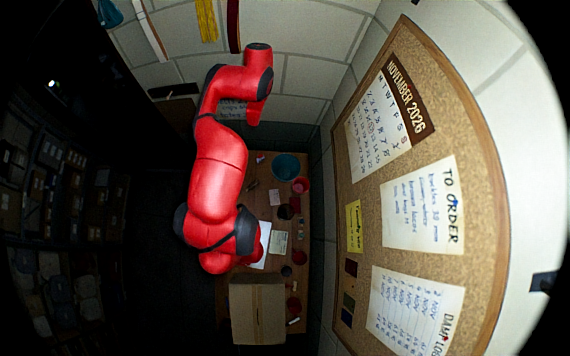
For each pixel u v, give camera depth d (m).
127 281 1.444
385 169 0.355
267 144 1.203
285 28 0.399
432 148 0.215
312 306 0.843
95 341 0.507
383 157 0.361
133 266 1.523
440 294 0.156
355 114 0.495
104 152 1.154
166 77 0.546
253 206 1.061
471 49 0.090
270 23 0.380
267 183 1.109
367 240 0.408
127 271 1.485
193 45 0.428
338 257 0.566
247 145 1.219
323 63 0.535
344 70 0.555
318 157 0.967
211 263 0.372
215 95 0.374
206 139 0.303
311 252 0.992
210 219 0.291
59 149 0.593
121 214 1.549
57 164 0.587
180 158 1.965
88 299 0.740
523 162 0.056
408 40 0.211
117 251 1.433
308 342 0.794
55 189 0.556
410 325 0.190
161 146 1.979
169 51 0.425
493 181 0.100
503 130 0.083
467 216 0.143
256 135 1.082
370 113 0.408
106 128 1.952
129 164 1.536
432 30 0.148
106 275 1.237
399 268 0.271
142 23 0.240
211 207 0.278
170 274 1.586
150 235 1.671
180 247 1.691
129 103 1.860
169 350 1.249
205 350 1.350
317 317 0.734
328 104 0.769
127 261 1.523
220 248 0.342
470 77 0.115
